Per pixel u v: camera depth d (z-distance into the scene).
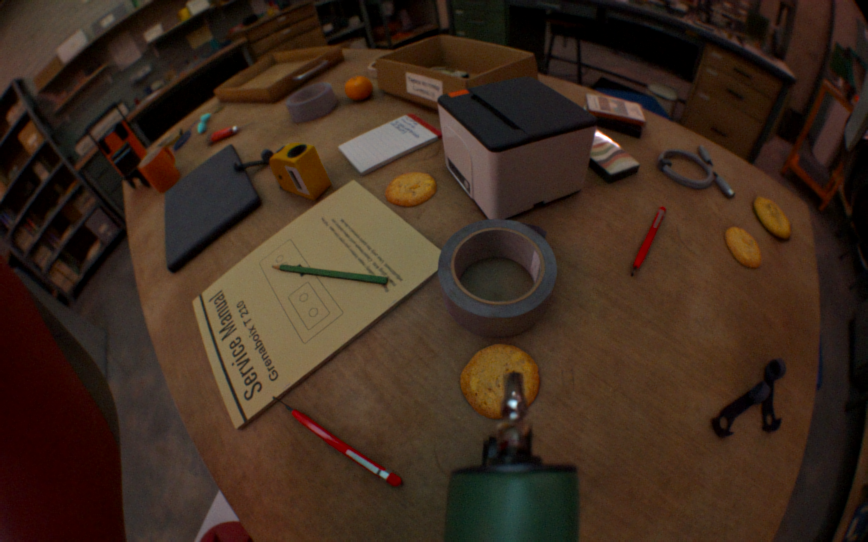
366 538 0.210
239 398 0.289
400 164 0.463
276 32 2.128
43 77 0.768
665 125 0.457
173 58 1.737
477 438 0.249
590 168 0.408
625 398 0.242
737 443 0.186
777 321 0.234
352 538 0.210
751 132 1.025
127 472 0.930
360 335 0.319
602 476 0.210
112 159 0.513
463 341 0.300
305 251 0.386
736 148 1.161
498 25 1.692
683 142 0.426
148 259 0.462
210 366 0.321
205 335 0.339
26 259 1.287
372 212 0.405
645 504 0.186
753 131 1.011
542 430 0.243
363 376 0.295
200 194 0.502
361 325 0.318
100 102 1.413
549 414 0.250
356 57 0.837
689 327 0.263
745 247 0.289
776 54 0.741
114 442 0.120
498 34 1.759
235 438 0.270
